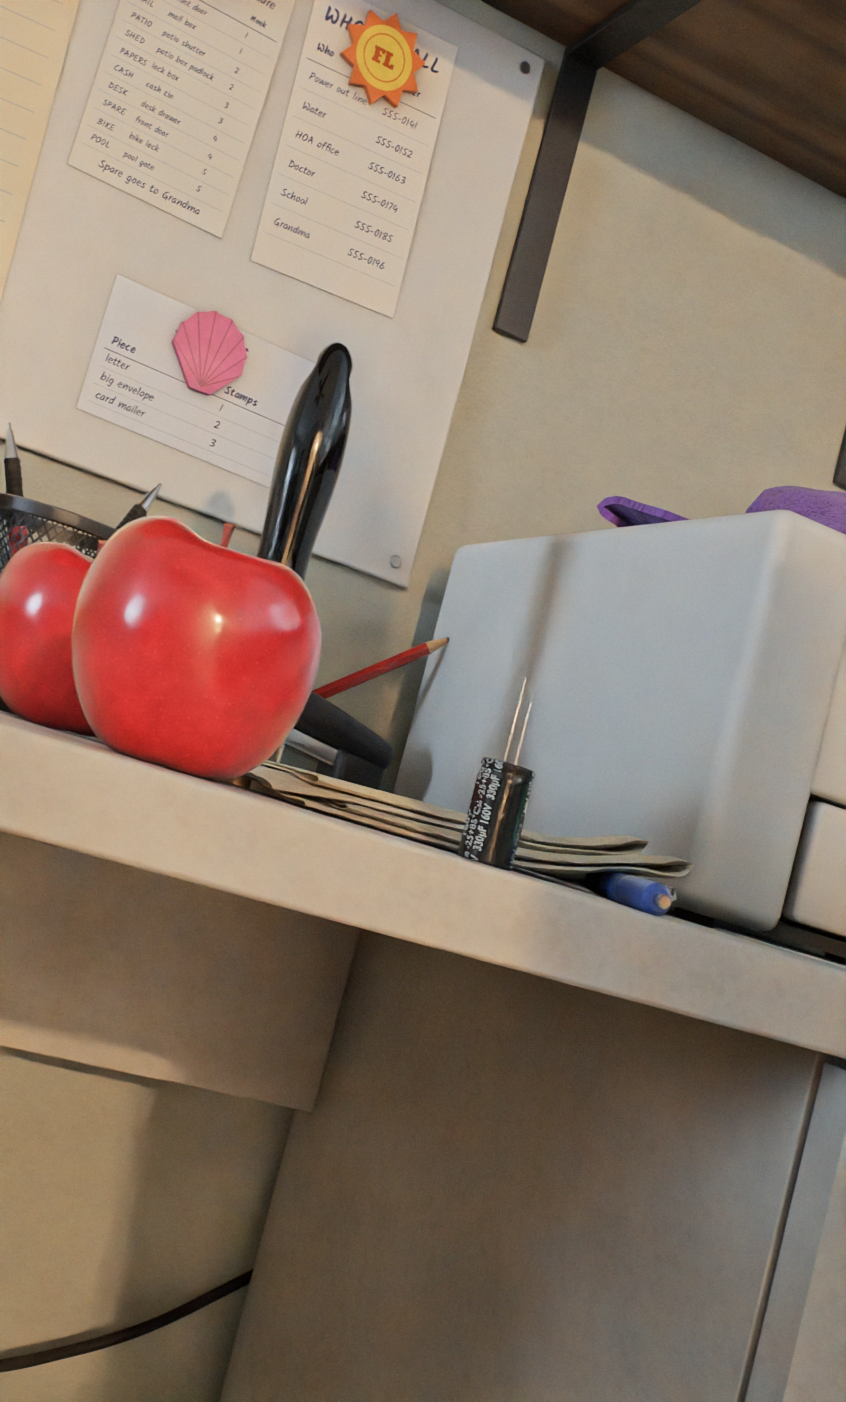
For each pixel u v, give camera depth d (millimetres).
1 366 874
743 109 1023
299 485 713
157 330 907
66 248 886
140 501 840
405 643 983
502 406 1005
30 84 874
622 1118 626
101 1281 920
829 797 662
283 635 479
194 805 422
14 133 872
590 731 741
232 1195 950
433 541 989
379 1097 832
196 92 911
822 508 747
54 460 895
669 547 720
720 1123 570
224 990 882
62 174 884
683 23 944
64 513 779
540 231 1004
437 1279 725
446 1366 698
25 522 780
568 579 803
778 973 499
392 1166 797
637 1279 590
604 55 996
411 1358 728
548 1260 647
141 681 469
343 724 854
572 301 1022
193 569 471
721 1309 542
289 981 897
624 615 741
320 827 436
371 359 960
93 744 534
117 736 481
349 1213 827
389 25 952
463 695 881
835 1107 521
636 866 612
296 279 940
